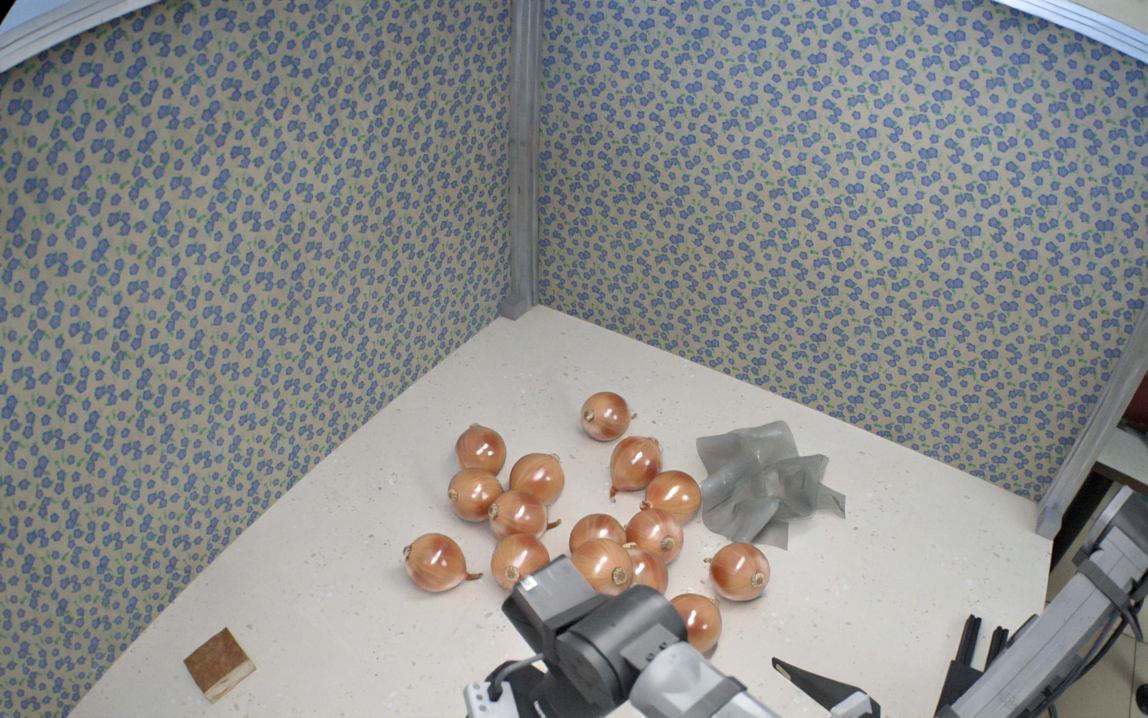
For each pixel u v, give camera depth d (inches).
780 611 37.38
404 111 36.19
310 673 31.18
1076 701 62.85
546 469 39.53
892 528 42.45
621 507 41.87
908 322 42.52
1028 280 36.81
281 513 38.42
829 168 39.02
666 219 46.55
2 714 20.21
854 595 38.50
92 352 23.31
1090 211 32.40
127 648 29.37
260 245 31.00
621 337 54.36
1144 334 33.11
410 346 46.33
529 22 39.84
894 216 38.86
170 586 32.01
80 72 16.83
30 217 17.61
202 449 32.01
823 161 38.93
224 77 24.10
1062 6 25.39
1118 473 46.99
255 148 27.92
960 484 45.86
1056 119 30.47
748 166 41.42
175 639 30.70
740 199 43.09
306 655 31.89
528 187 48.63
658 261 48.94
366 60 31.60
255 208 29.65
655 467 41.43
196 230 26.74
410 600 35.43
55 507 23.15
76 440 23.68
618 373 51.08
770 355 49.21
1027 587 39.54
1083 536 81.01
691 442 46.50
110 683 27.49
